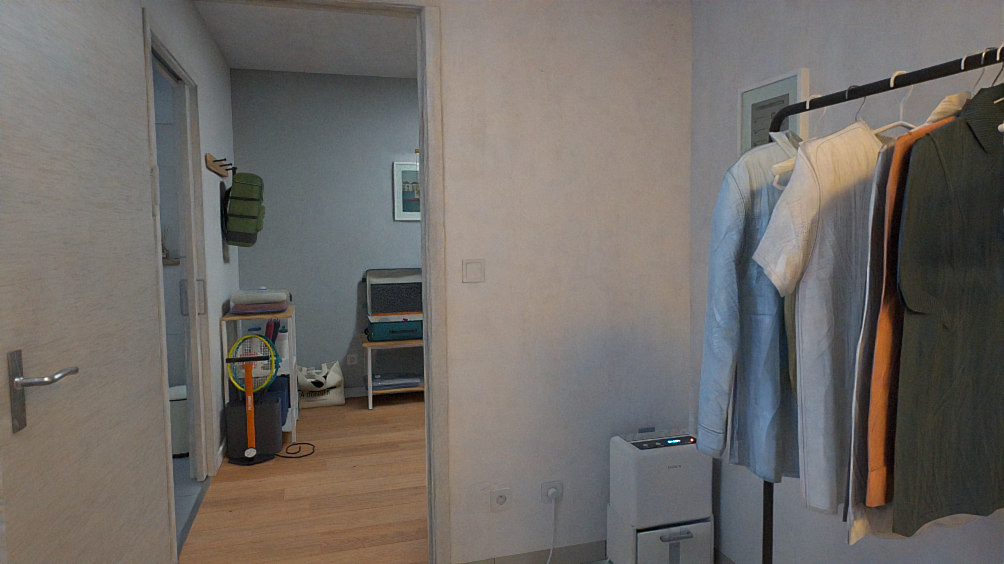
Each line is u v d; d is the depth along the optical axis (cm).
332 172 489.4
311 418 446.3
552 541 240.1
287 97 476.8
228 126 446.7
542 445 239.9
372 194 499.0
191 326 327.3
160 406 199.4
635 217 245.0
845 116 176.6
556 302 237.9
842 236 116.6
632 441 232.2
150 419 190.1
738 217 134.8
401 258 508.5
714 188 236.1
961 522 115.6
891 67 162.0
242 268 475.4
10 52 120.2
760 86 205.4
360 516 290.9
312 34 388.4
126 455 170.9
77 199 146.3
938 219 100.8
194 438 338.1
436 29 217.6
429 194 220.8
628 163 242.7
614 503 235.6
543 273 235.7
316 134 484.3
